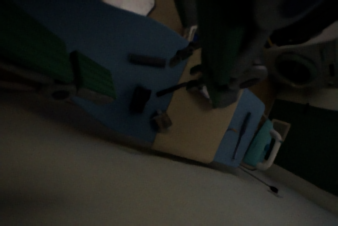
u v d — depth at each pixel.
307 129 1.774
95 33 0.356
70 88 0.064
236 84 0.053
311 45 1.129
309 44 1.131
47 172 0.240
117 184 0.318
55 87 0.059
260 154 0.840
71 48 0.345
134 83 0.464
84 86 0.068
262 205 0.608
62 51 0.057
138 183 0.363
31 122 0.401
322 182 1.544
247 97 0.714
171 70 0.502
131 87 0.465
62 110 0.701
